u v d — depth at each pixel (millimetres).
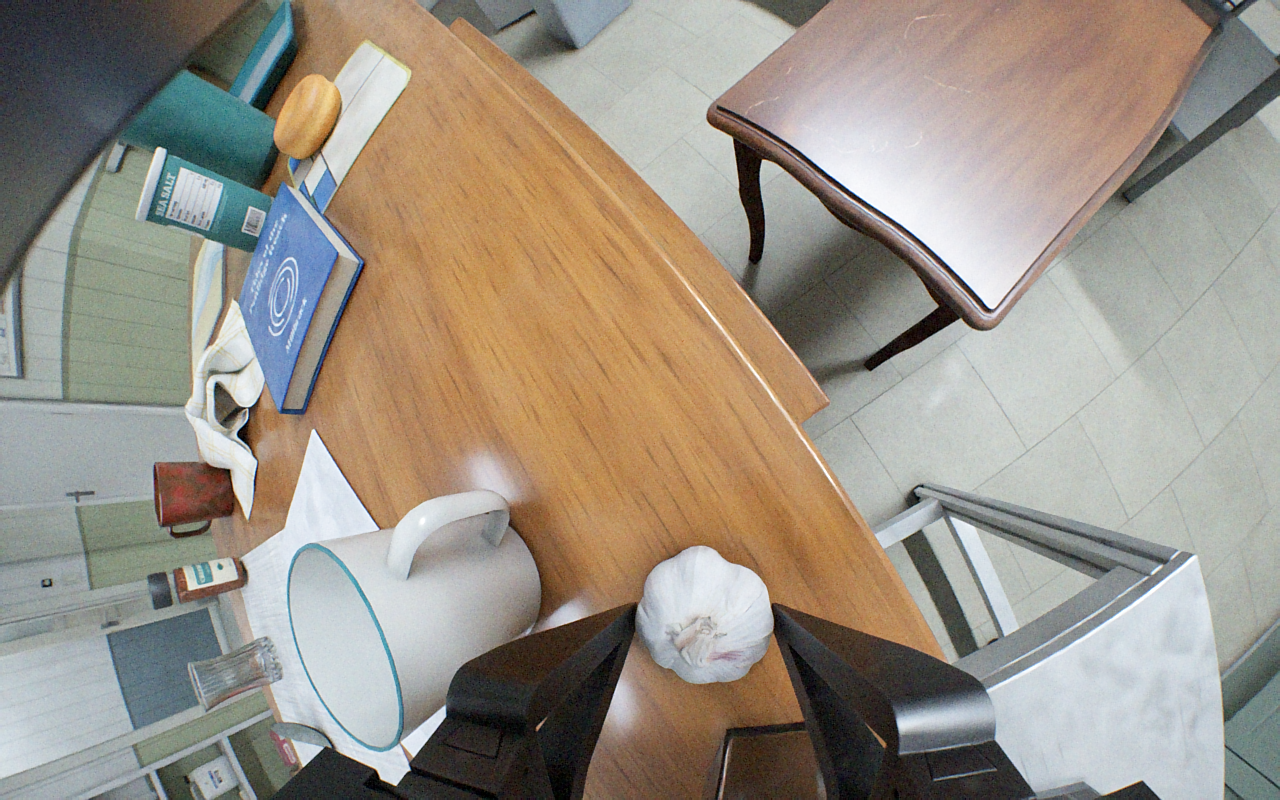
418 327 205
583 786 78
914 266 327
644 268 151
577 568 165
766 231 807
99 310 709
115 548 1450
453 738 56
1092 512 545
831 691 85
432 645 105
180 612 2195
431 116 208
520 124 177
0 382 499
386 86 234
